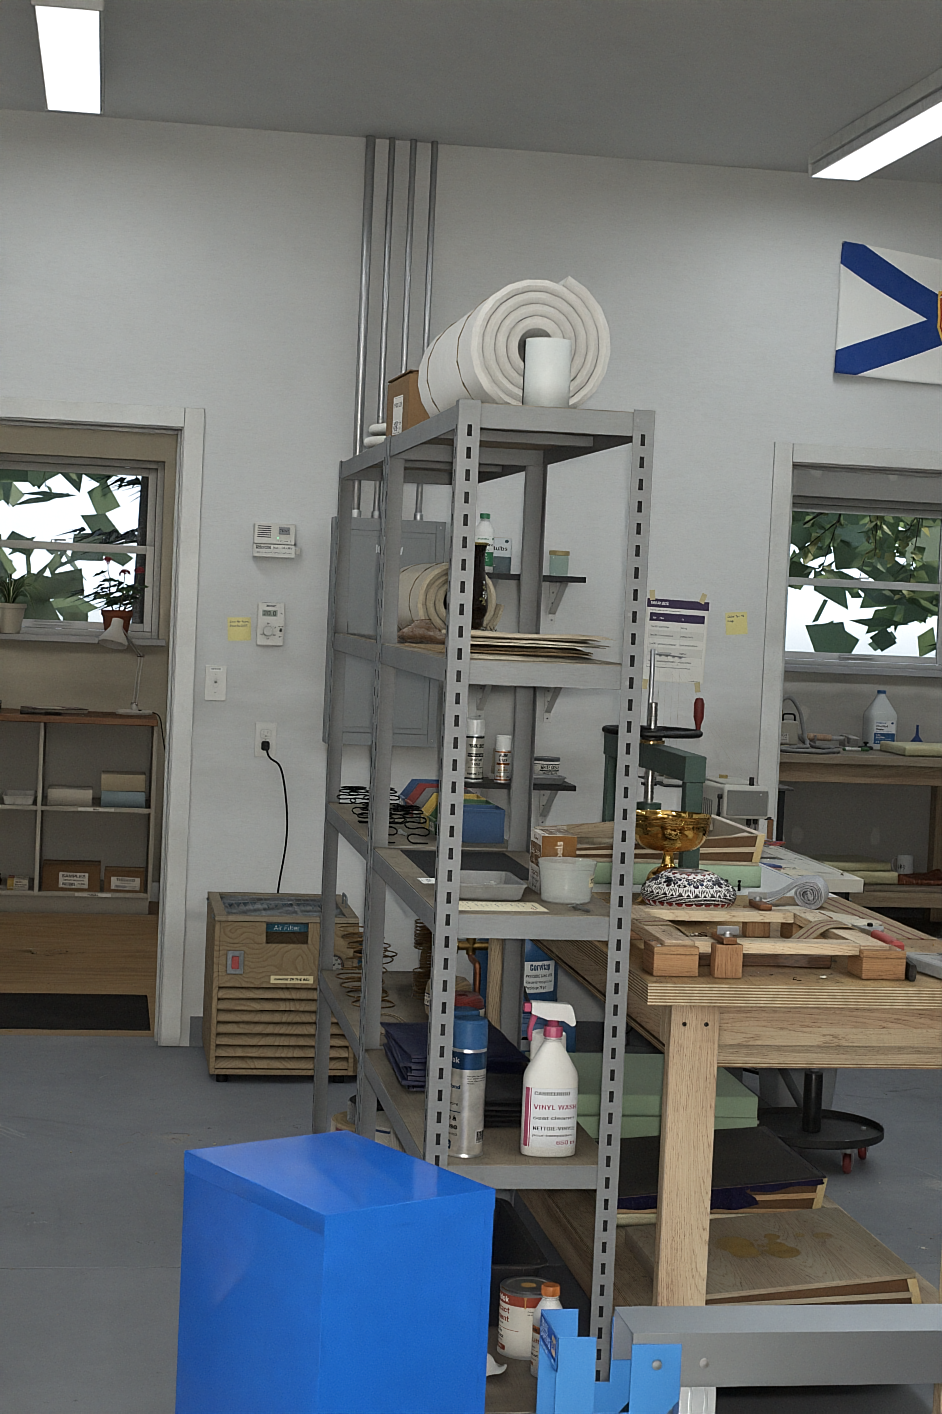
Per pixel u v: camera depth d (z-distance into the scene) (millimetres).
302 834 7389
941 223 7642
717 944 3965
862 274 7601
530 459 4800
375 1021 4811
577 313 4025
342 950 6865
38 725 10552
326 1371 3054
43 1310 4636
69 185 7155
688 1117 3972
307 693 7367
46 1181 5631
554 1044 3944
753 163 7437
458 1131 3911
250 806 7356
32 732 10549
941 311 7646
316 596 7355
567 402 3905
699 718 5473
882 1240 5438
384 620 4769
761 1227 4528
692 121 6838
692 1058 3967
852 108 6566
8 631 10468
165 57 6316
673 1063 3962
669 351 7508
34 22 5985
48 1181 5632
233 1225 3232
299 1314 3087
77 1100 6524
